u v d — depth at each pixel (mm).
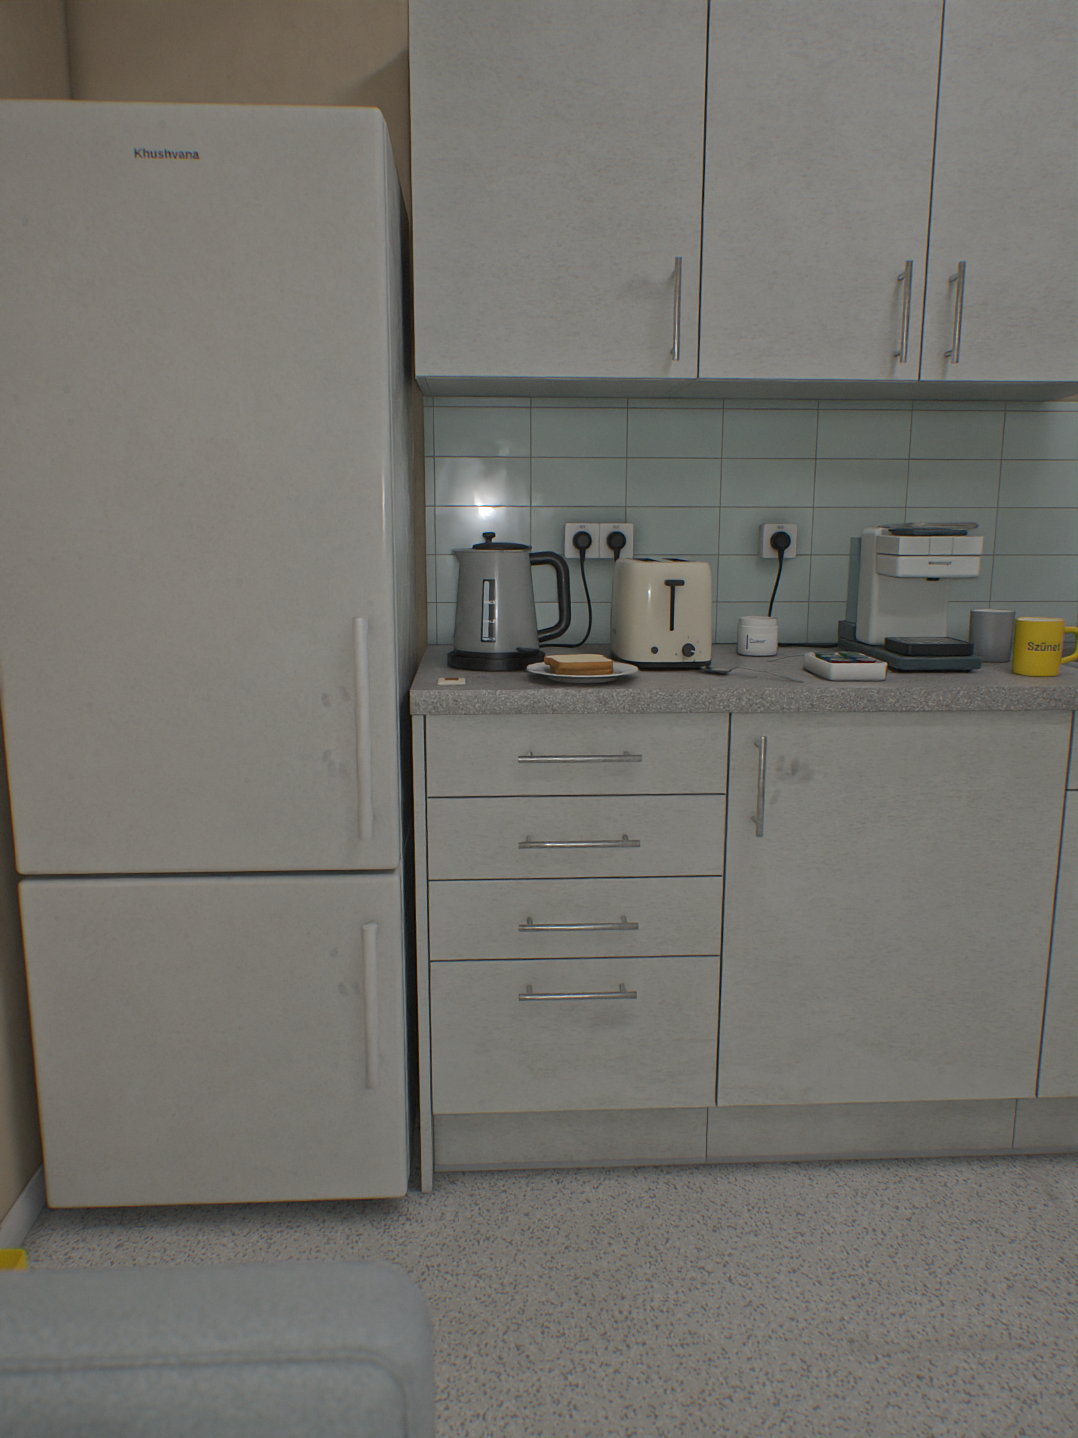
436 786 1801
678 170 1873
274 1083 1802
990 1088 1962
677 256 1900
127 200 1535
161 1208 1896
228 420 1599
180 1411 777
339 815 1721
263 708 1682
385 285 1583
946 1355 1568
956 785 1849
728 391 2133
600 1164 2019
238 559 1637
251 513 1626
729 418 2273
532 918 1854
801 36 1843
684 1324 1627
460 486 2270
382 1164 1840
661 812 1830
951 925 1898
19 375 1571
